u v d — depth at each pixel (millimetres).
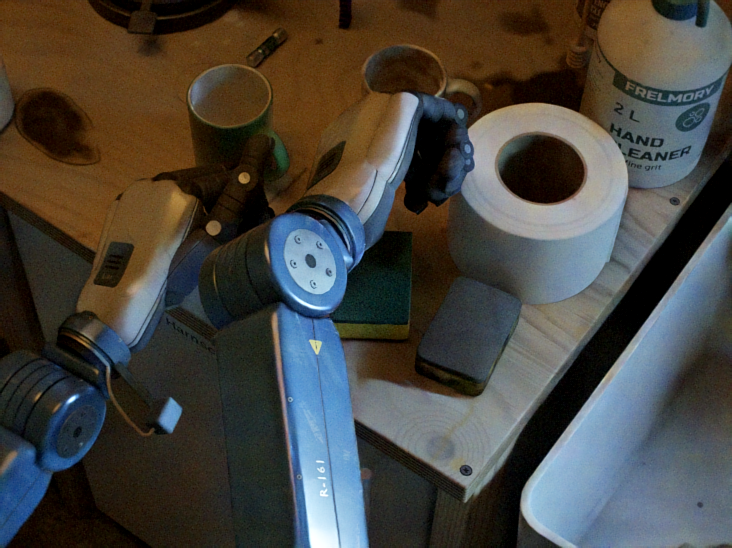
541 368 1317
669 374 1615
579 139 1328
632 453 1660
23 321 1732
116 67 1497
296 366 998
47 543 2165
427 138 1250
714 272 1544
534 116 1341
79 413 1174
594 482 1547
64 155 1431
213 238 1226
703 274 1494
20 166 1422
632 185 1427
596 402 1347
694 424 1689
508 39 1537
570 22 1554
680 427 1686
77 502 2139
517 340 1332
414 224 1400
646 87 1310
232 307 1037
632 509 1627
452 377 1286
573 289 1350
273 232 1019
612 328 1799
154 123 1457
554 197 1393
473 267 1344
